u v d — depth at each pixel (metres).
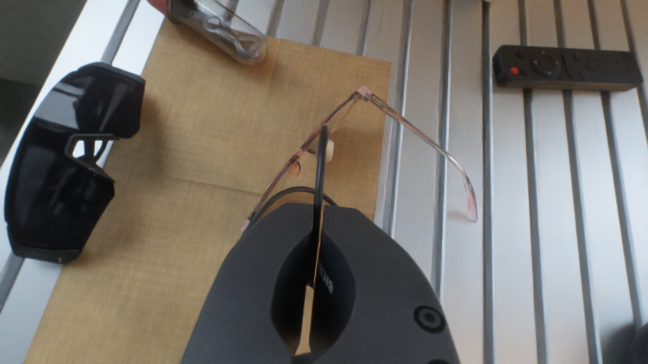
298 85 0.283
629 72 0.318
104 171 0.217
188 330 0.215
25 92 1.035
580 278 0.264
